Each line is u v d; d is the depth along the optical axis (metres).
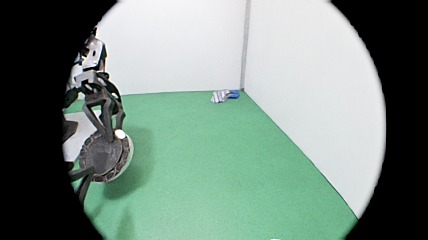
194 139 0.436
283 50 0.446
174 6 0.621
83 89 0.203
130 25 0.622
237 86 0.891
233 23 0.708
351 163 0.249
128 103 0.674
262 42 0.585
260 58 0.620
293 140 0.438
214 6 0.653
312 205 0.258
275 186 0.299
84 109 0.216
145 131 0.466
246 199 0.273
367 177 0.212
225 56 0.789
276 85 0.512
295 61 0.396
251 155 0.381
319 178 0.315
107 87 0.263
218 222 0.234
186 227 0.224
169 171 0.327
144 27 0.642
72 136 0.406
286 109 0.463
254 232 0.220
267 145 0.420
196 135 0.455
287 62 0.434
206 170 0.333
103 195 0.258
